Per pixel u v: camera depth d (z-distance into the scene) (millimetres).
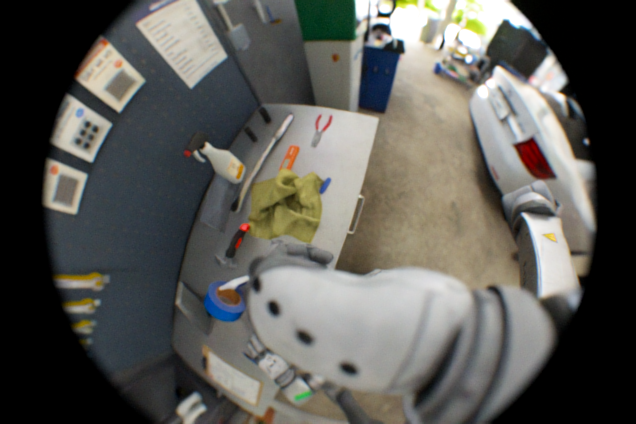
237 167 457
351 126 503
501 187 744
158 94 191
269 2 290
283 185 442
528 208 75
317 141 485
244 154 535
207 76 302
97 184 108
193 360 304
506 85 430
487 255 951
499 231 977
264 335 52
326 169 464
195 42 188
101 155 105
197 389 251
